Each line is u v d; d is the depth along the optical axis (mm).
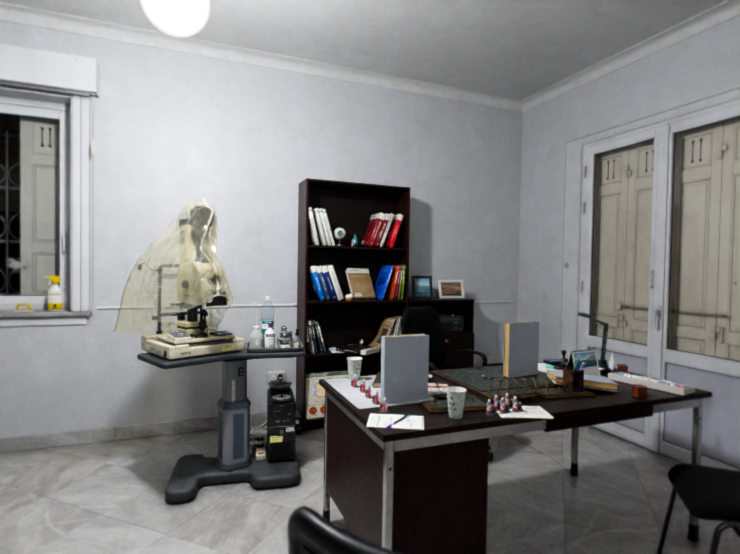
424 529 1713
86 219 3332
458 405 1781
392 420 1756
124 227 3441
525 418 1831
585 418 1983
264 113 3797
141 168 3471
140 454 3207
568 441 3588
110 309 3423
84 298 3343
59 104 3391
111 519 2389
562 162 4262
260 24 3281
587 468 3104
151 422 3550
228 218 3716
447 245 4486
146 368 3525
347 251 4070
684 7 2979
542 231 4496
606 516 2501
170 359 2496
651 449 3399
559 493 2750
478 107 4571
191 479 2687
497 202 4690
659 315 3338
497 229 4700
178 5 1884
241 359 2835
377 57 3767
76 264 3307
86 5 3077
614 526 2405
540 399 2077
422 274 4393
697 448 2269
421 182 4359
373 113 4156
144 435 3521
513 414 1853
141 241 3486
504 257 4743
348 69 3985
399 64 3890
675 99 3280
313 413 3760
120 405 3467
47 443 3287
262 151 3801
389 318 4096
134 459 3122
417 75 4106
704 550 2211
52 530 2282
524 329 2452
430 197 4400
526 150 4715
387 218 3930
